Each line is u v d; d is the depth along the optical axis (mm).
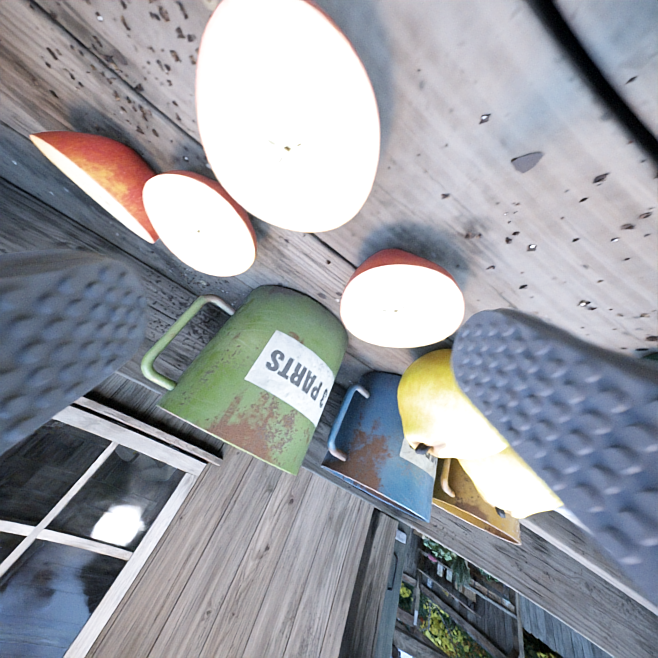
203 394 204
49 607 1985
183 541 910
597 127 102
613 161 107
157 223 192
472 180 127
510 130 109
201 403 199
